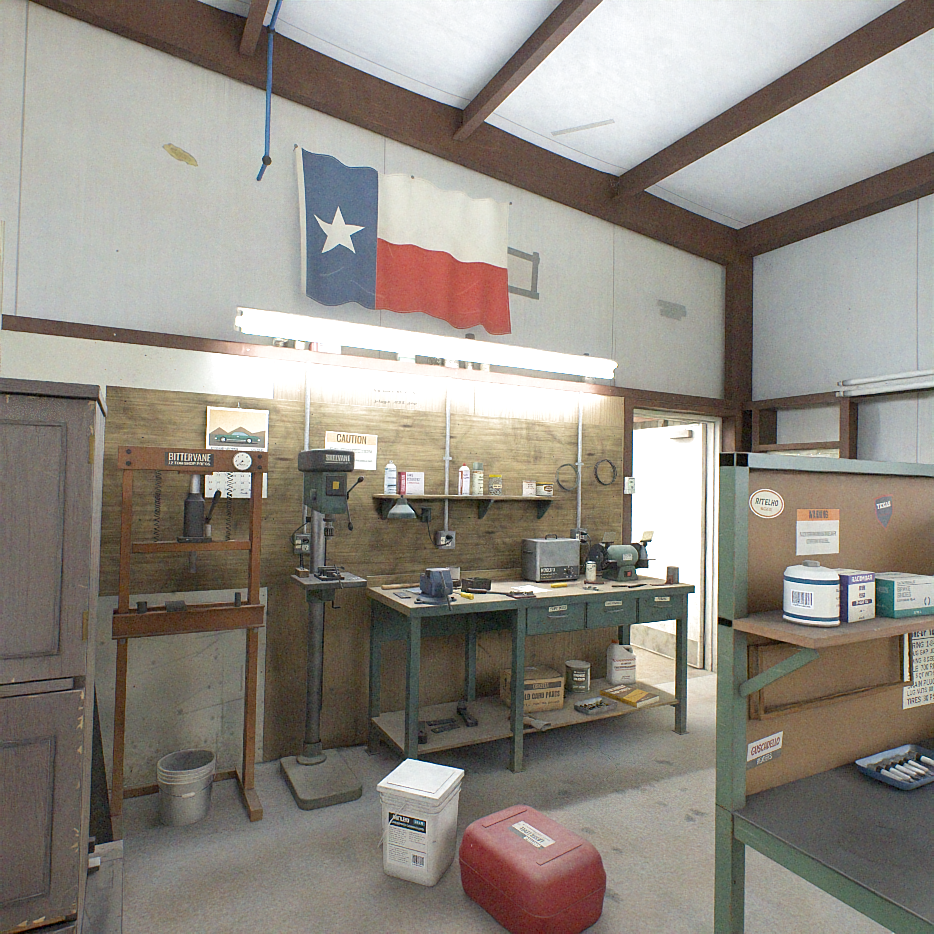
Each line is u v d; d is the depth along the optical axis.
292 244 3.615
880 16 3.008
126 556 2.700
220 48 3.342
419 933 2.083
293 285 3.616
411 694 3.001
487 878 2.152
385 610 3.517
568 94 3.729
